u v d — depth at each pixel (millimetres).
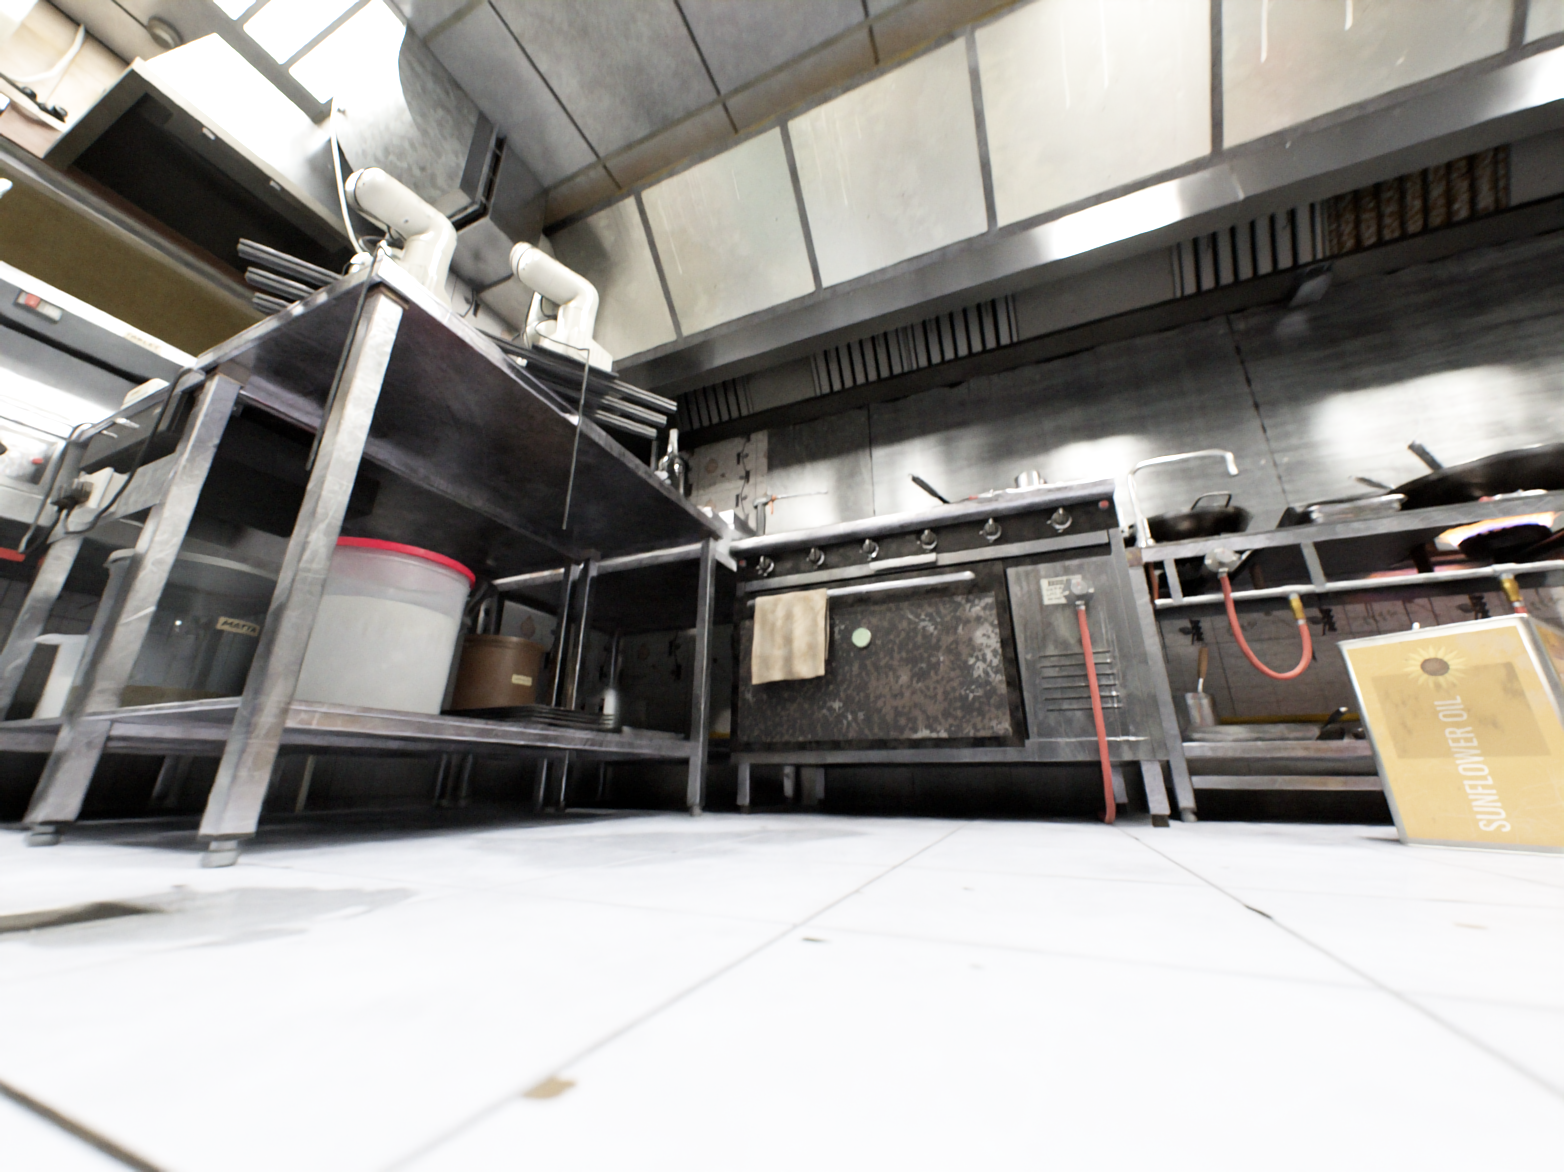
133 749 1423
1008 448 2624
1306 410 2184
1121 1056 221
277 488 1388
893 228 2304
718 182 2432
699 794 1618
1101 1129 175
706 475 3331
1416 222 2124
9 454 1299
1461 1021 255
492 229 2275
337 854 791
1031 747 1451
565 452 1469
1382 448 2050
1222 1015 260
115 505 1176
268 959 334
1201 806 1954
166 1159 159
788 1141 168
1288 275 2235
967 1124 177
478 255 2388
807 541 1851
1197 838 1072
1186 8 1818
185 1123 175
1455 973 319
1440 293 2122
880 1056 220
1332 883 601
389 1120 177
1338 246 2228
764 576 1929
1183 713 1829
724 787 2690
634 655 3145
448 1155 161
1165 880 615
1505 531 1575
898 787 2373
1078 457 2482
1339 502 1599
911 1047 228
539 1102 188
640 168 2481
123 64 2114
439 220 1161
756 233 2467
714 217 2492
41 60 1921
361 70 2049
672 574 2252
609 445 1411
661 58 2101
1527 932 408
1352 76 1769
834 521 2883
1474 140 1692
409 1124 175
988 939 383
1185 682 2080
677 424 3382
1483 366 2004
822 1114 182
